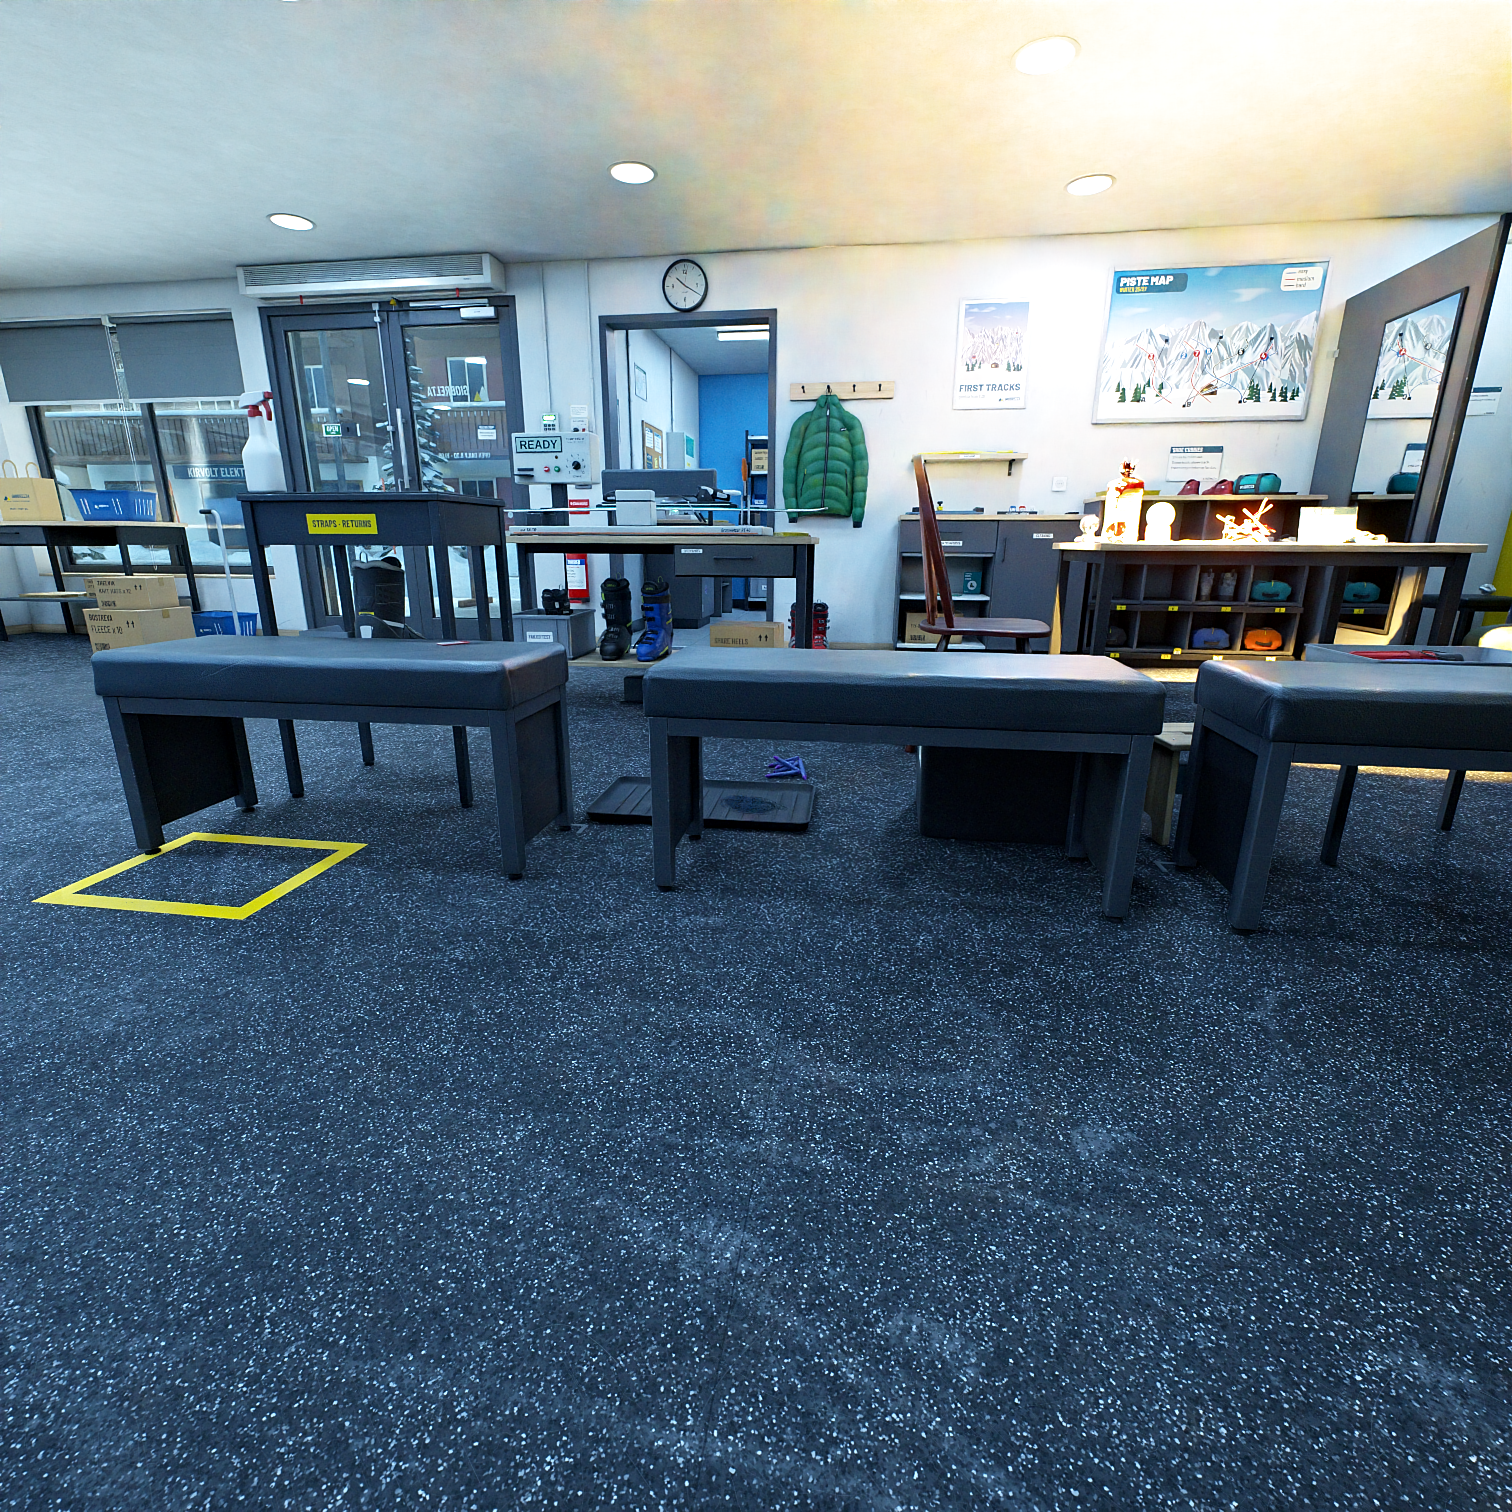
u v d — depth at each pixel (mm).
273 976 1324
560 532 3205
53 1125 985
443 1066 1099
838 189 3866
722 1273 790
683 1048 1140
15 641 5640
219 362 5449
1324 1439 645
